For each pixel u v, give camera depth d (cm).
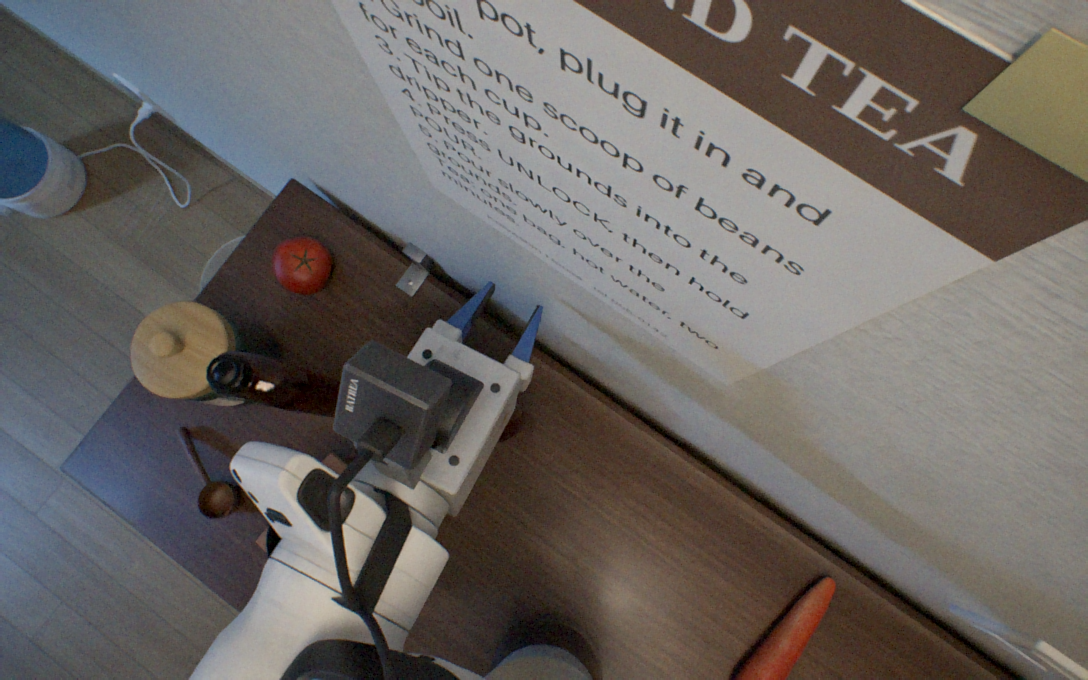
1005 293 14.5
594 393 75.6
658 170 19.6
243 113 67.4
